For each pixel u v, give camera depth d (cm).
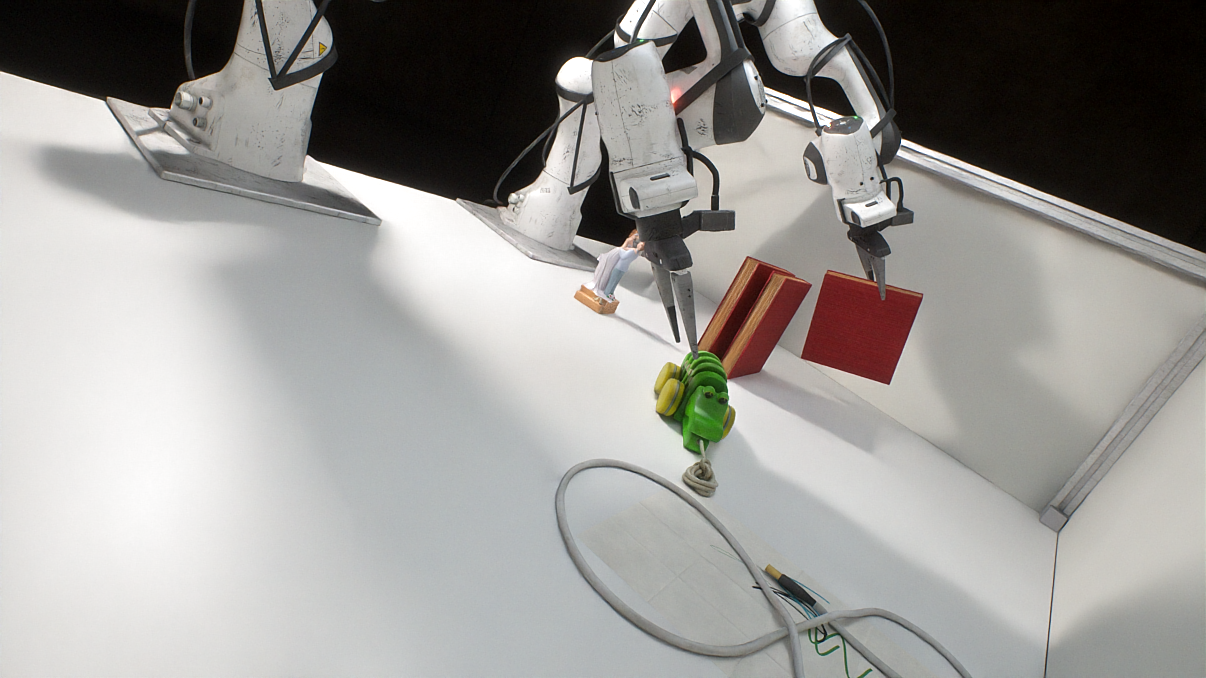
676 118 72.1
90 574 28.5
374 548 37.7
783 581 55.2
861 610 57.1
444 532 41.8
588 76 120.2
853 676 48.6
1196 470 67.2
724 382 77.7
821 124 158.5
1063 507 125.8
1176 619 45.2
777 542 63.1
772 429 96.4
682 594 47.9
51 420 35.1
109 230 56.9
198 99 83.9
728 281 176.9
